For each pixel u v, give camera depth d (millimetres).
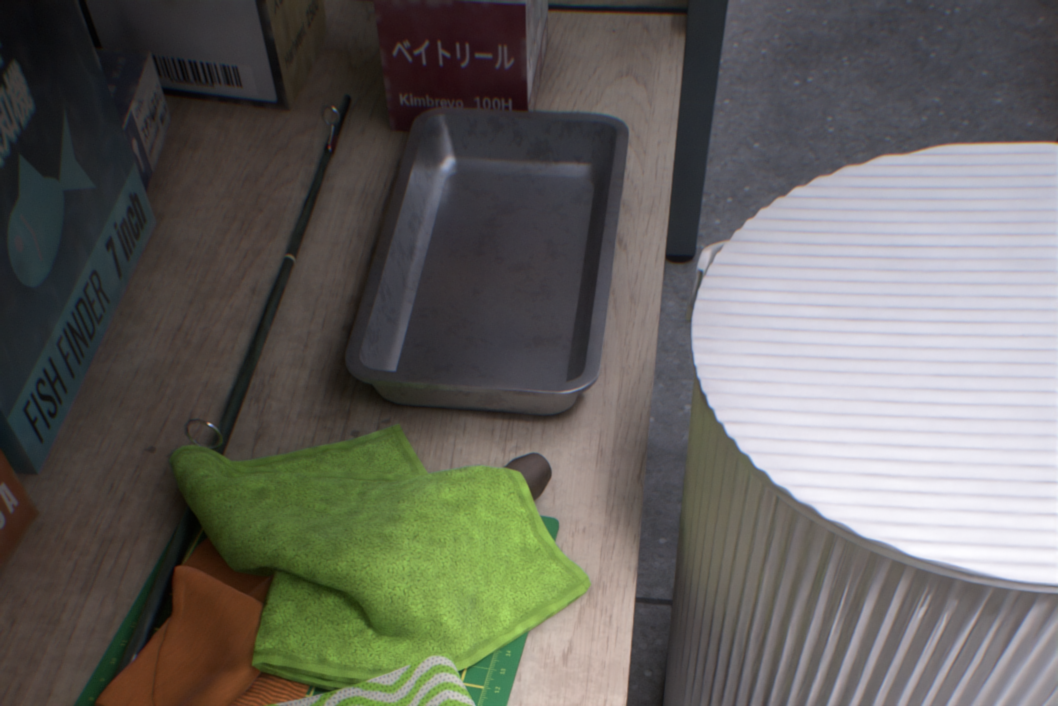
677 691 727
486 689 580
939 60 1314
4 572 635
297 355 743
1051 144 612
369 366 703
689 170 1051
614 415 706
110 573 634
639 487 669
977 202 589
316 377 730
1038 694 521
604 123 829
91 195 732
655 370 1036
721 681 637
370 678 570
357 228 822
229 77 896
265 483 610
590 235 807
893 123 1249
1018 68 1296
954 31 1345
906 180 602
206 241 813
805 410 508
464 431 700
